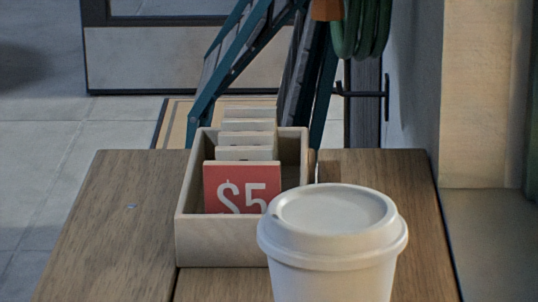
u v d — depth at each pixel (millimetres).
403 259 989
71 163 3724
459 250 1003
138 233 1042
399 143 1660
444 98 1090
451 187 1122
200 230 968
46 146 3857
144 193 1119
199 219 965
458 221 1054
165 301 931
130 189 1128
